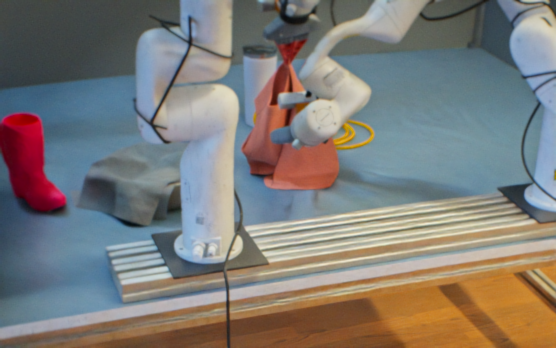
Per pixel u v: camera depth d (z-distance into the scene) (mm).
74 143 2455
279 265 1922
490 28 3182
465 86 2928
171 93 1732
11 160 2120
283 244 1969
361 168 2390
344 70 1984
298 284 1947
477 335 3246
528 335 3260
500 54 3158
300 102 2107
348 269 1980
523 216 2122
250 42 2982
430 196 2278
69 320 1799
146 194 2086
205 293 1881
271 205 2202
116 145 2452
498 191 2319
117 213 2112
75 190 2230
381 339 3201
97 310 1816
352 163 2413
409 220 2081
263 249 1956
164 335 3165
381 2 1951
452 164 2437
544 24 1919
